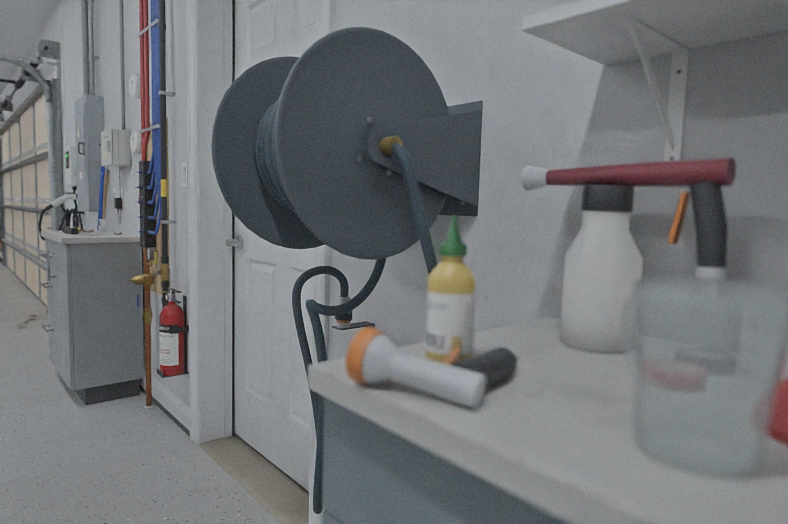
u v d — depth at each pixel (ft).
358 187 3.017
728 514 1.099
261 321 7.265
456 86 3.717
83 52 11.684
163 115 7.991
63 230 9.745
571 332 2.428
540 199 3.237
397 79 3.133
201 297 7.595
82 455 7.354
